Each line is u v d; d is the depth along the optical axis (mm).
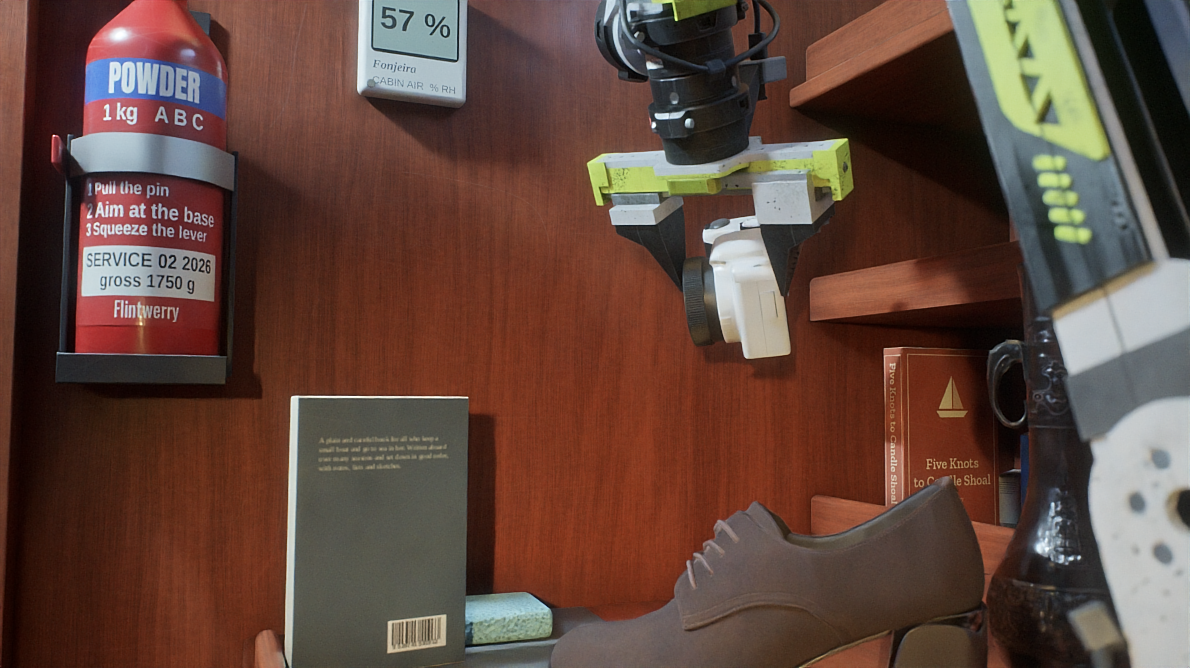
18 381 611
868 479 899
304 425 553
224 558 672
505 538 754
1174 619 234
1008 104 289
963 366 829
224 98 622
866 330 907
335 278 712
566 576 773
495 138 768
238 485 678
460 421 603
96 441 643
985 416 836
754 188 582
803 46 895
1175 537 234
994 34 295
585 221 796
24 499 625
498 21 774
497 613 641
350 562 563
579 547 779
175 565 659
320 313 706
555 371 779
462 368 747
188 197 588
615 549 792
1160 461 239
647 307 815
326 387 705
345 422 566
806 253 884
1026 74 284
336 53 721
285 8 708
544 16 791
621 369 802
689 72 563
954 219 959
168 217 579
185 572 661
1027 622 486
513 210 771
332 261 712
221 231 619
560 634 667
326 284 709
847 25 812
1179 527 235
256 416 685
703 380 833
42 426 631
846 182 567
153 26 585
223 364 581
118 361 558
